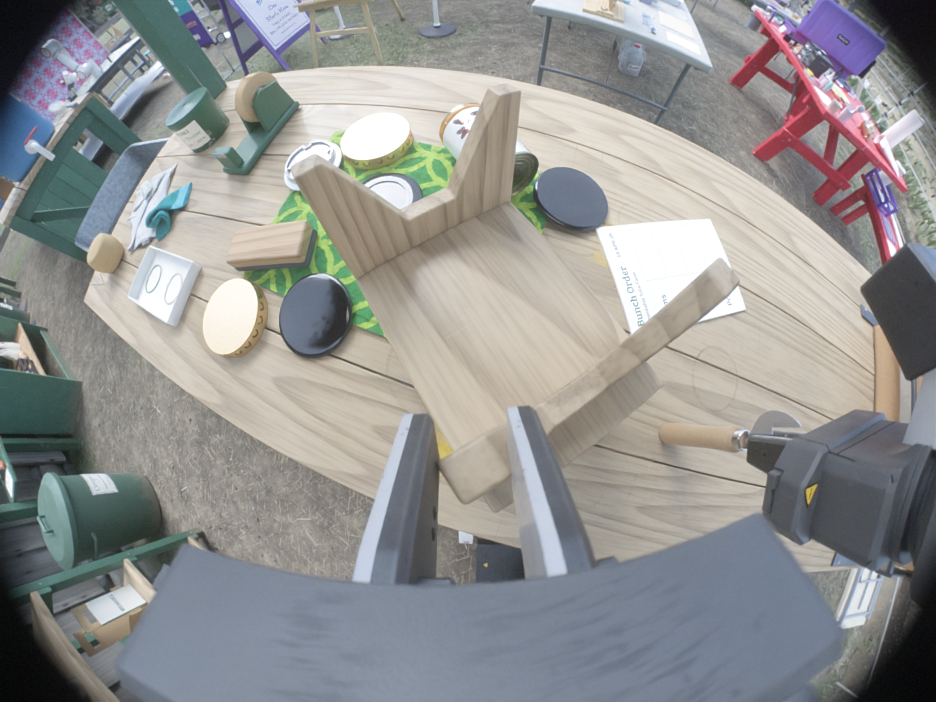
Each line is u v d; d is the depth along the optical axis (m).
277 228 0.325
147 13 0.195
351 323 0.336
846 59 0.717
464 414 0.199
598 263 0.344
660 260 0.339
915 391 0.188
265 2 1.163
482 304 0.225
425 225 0.229
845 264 0.342
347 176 0.163
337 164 0.370
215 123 0.396
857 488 0.059
